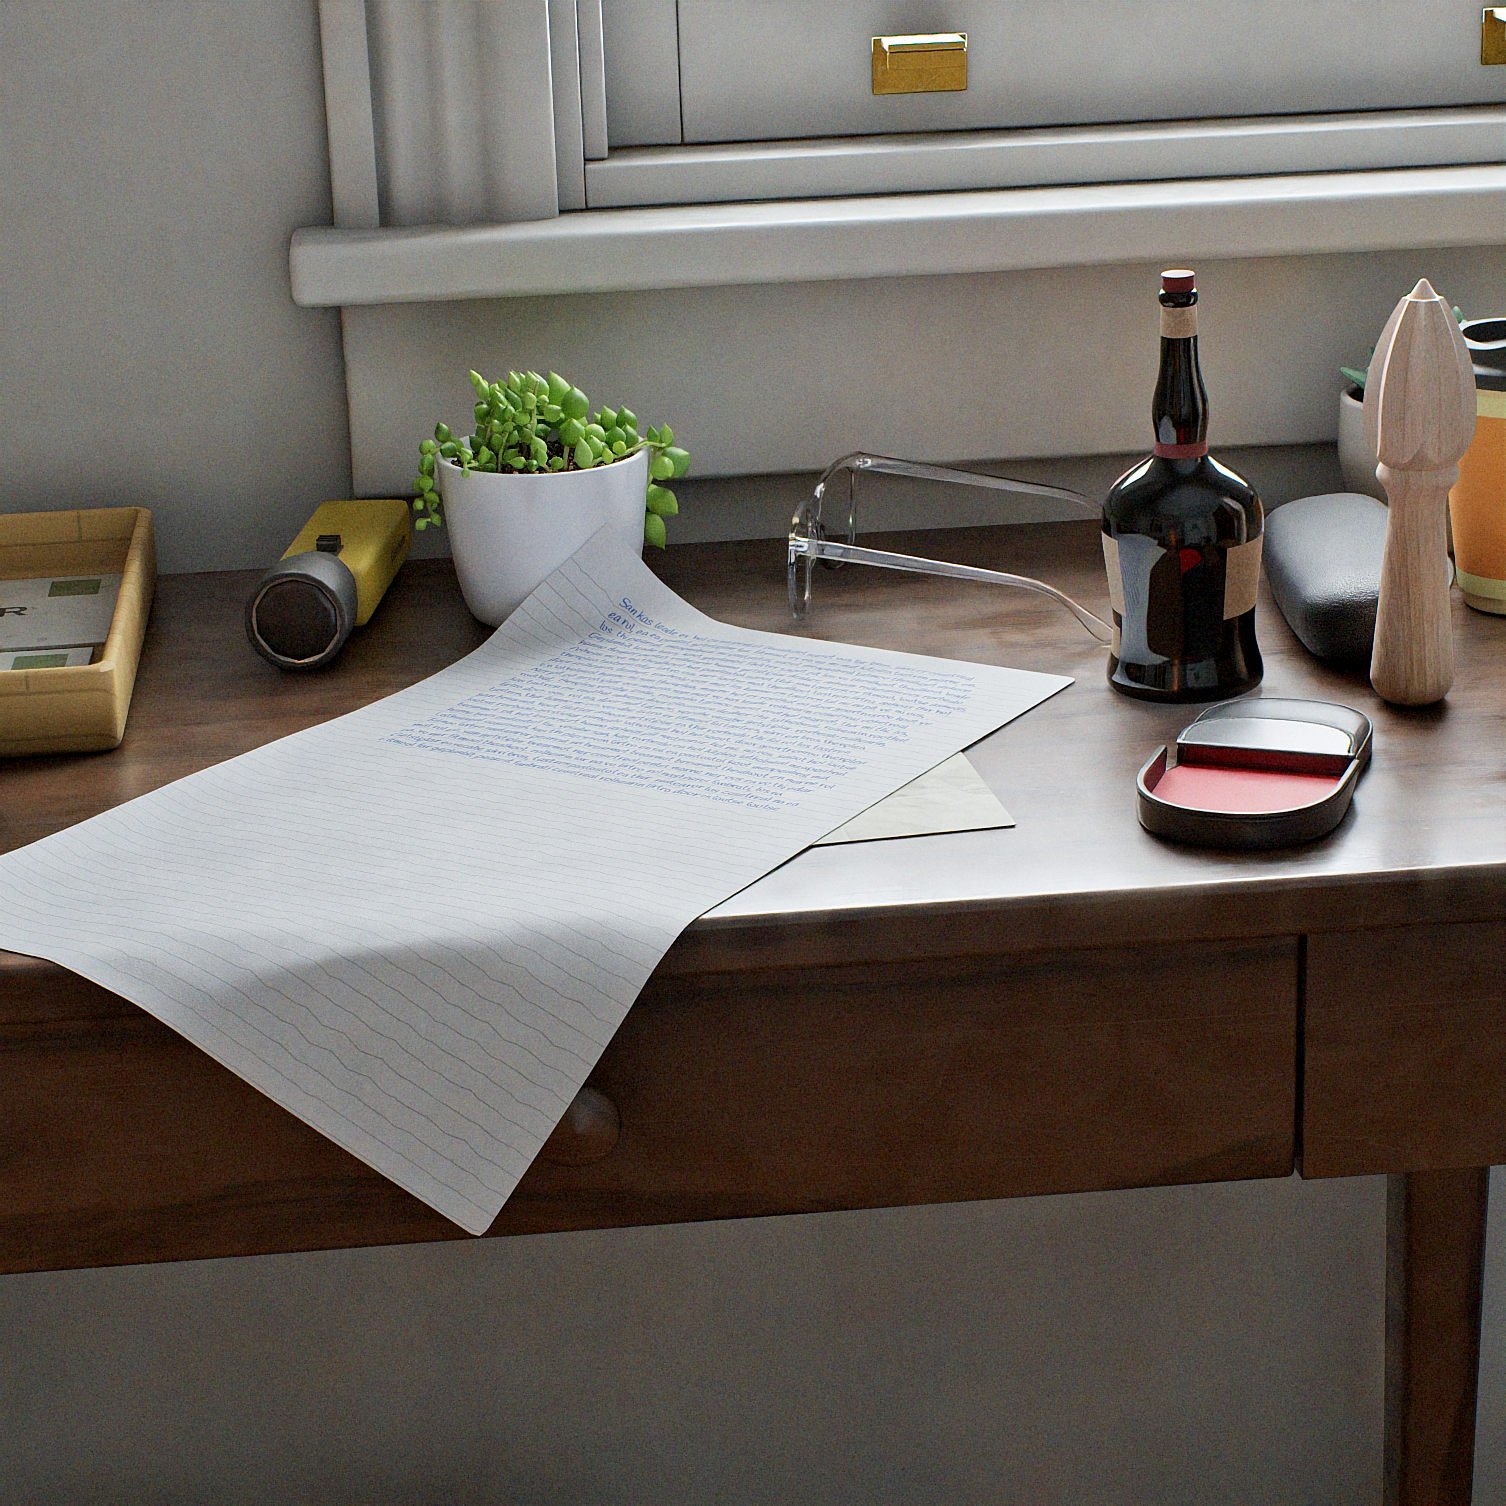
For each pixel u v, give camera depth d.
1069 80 1.618
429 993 1.141
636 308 1.574
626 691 1.388
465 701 1.384
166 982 1.133
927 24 1.603
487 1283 1.741
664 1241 1.744
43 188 1.547
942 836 1.222
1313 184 1.575
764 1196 1.232
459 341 1.571
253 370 1.583
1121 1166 1.243
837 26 1.599
